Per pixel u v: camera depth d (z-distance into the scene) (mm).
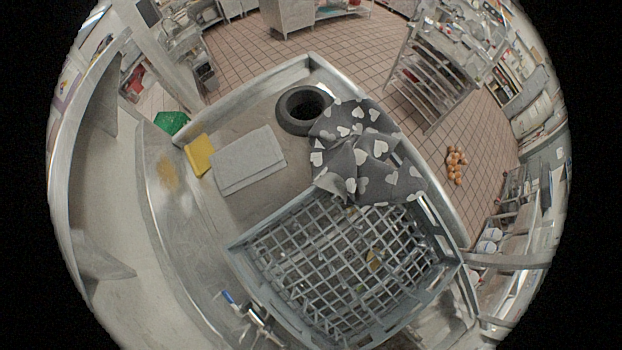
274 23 1814
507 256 139
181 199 392
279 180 487
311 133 485
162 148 409
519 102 1044
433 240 391
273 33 2123
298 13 1639
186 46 977
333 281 495
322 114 499
